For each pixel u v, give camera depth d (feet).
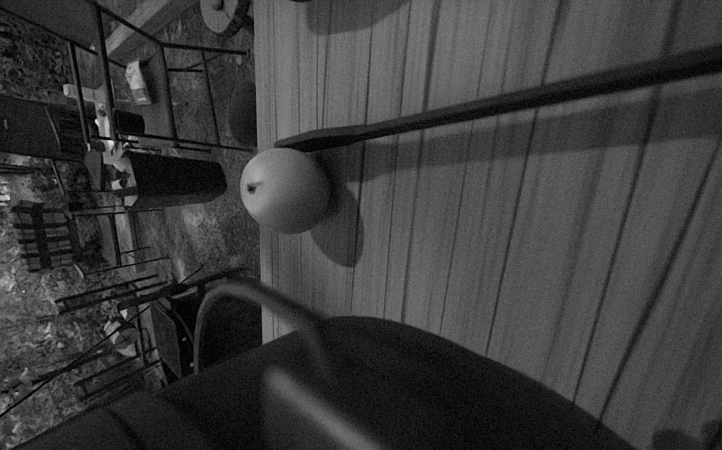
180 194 4.815
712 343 0.247
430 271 0.407
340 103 0.462
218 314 4.713
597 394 0.305
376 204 0.449
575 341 0.310
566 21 0.273
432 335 0.275
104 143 5.886
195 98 5.799
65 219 7.358
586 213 0.287
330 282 0.546
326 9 0.450
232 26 2.826
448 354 0.242
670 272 0.256
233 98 3.589
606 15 0.256
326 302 0.562
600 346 0.297
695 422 0.261
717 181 0.231
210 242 6.422
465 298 0.381
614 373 0.293
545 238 0.312
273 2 0.523
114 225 7.173
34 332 21.418
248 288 0.178
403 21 0.374
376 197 0.446
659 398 0.274
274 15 0.527
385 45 0.396
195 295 5.068
